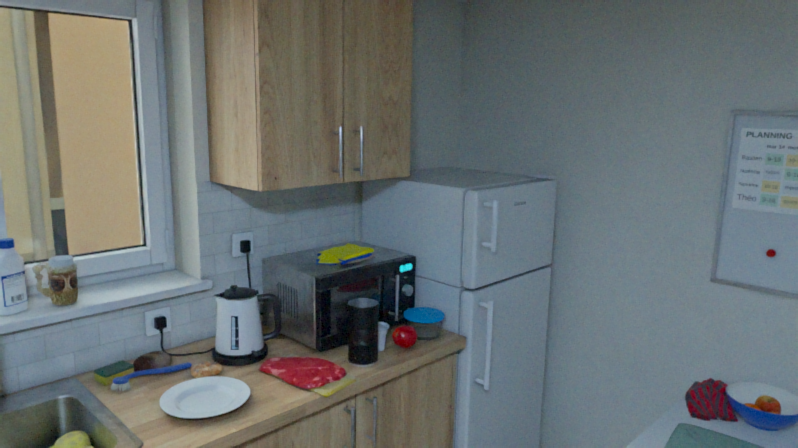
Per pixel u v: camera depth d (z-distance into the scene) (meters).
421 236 2.316
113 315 1.890
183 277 2.111
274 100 1.826
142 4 1.970
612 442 2.593
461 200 2.155
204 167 2.043
